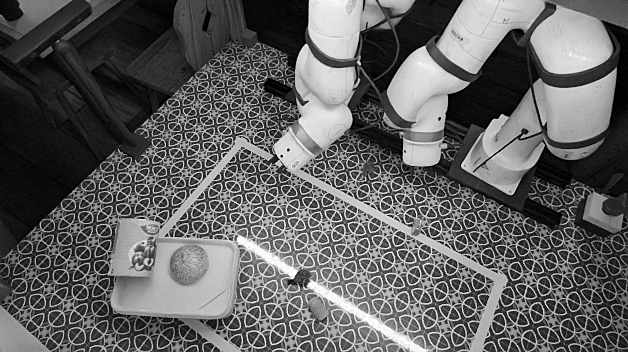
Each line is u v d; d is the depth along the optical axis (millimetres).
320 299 731
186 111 982
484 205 836
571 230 804
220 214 827
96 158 1809
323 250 783
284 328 704
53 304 726
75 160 1803
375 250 783
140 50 2209
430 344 688
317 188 860
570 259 770
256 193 854
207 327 705
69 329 702
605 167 1459
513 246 786
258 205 838
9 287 729
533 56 474
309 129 654
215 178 875
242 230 807
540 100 622
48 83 1457
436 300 729
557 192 853
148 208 835
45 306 724
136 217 824
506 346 685
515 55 1435
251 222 817
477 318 711
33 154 1822
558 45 432
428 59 545
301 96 679
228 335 697
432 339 692
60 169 1776
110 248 786
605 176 1492
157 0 2245
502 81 1564
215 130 949
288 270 761
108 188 862
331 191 856
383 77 1916
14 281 750
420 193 853
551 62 441
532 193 852
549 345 685
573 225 810
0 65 1513
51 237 799
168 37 1594
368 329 702
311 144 660
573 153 564
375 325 706
